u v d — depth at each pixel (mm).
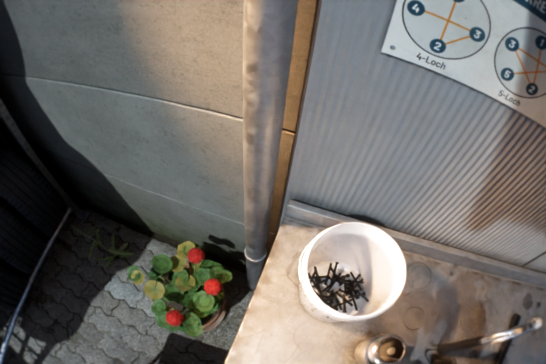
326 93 508
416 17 330
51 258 1500
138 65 620
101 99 772
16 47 662
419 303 693
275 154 590
